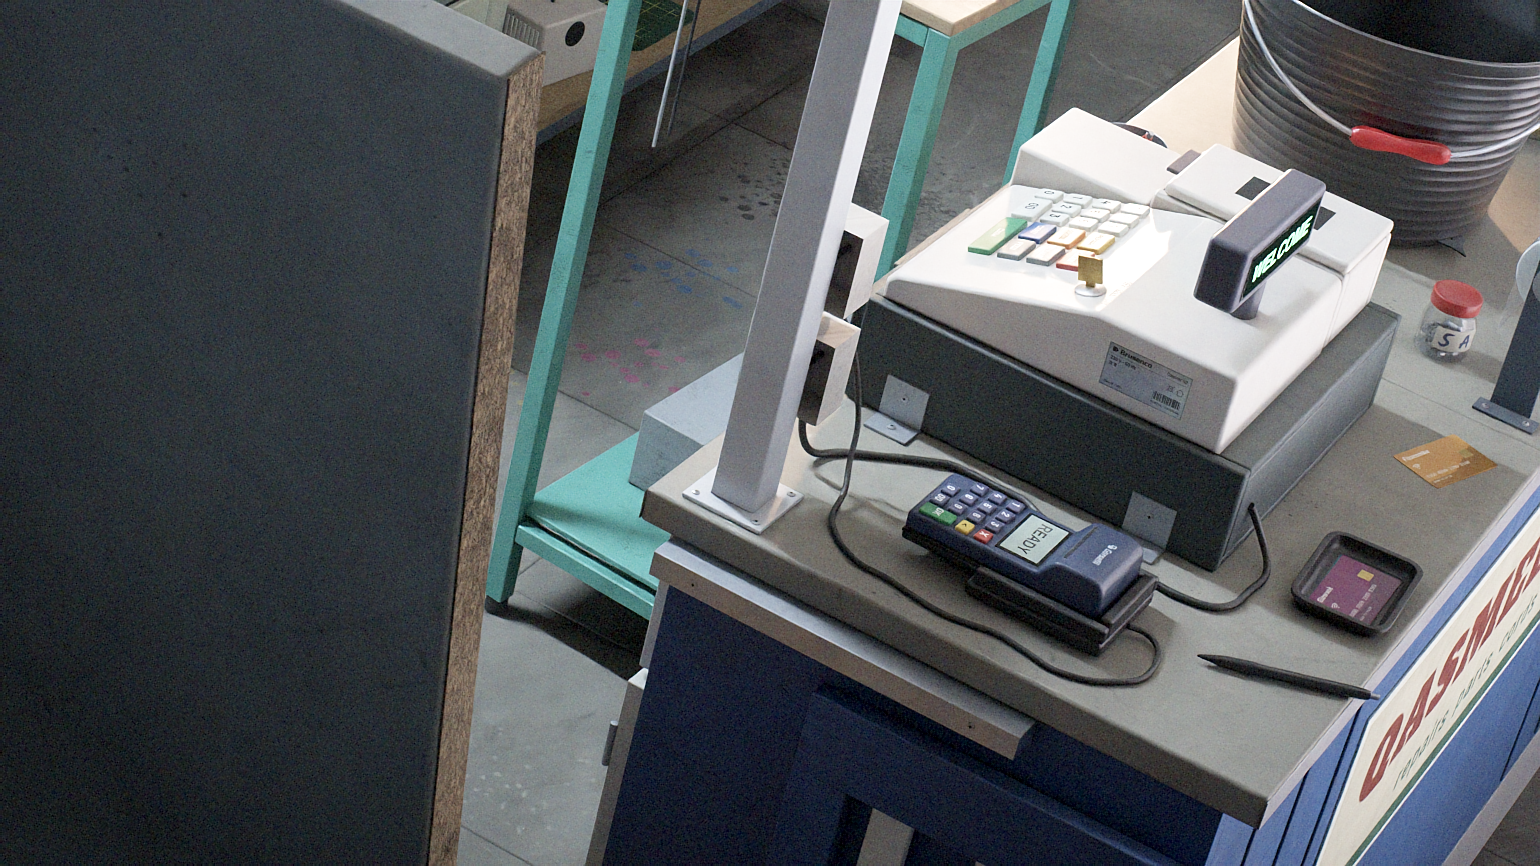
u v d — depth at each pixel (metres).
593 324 4.909
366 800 1.748
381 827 1.752
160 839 1.853
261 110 1.574
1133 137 3.313
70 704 1.841
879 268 3.850
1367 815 3.384
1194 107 3.756
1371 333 3.212
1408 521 3.138
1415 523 3.137
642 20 5.270
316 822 1.777
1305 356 3.116
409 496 1.633
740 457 2.919
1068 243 3.116
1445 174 3.525
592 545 4.195
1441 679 3.441
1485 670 3.677
